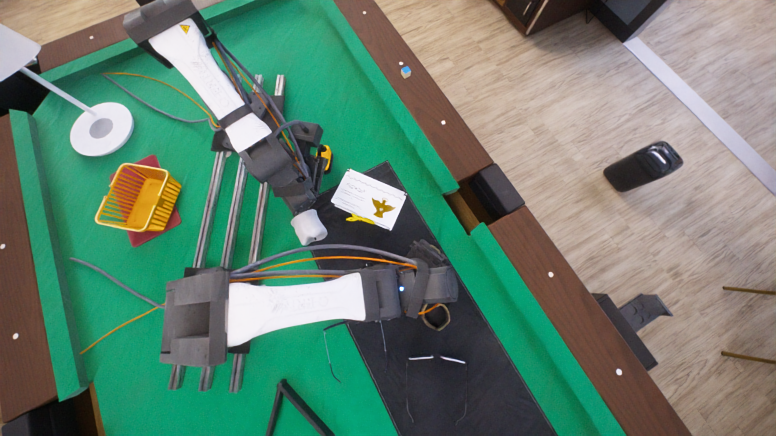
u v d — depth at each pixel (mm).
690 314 1356
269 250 708
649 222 1493
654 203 1523
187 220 732
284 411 605
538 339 642
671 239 1465
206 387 602
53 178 771
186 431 595
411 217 728
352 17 880
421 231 717
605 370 587
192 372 628
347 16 881
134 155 789
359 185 719
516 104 1716
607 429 558
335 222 726
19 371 595
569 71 1785
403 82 805
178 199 750
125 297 677
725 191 1540
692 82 1755
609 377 583
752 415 1229
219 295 273
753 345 1312
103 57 848
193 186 760
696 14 1923
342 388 617
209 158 784
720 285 1394
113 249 712
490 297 670
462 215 918
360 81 856
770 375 1274
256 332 286
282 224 727
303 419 600
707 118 1673
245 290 291
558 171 1584
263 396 614
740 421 1223
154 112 831
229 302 279
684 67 1790
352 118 818
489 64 1806
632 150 1618
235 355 620
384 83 806
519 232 675
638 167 1360
